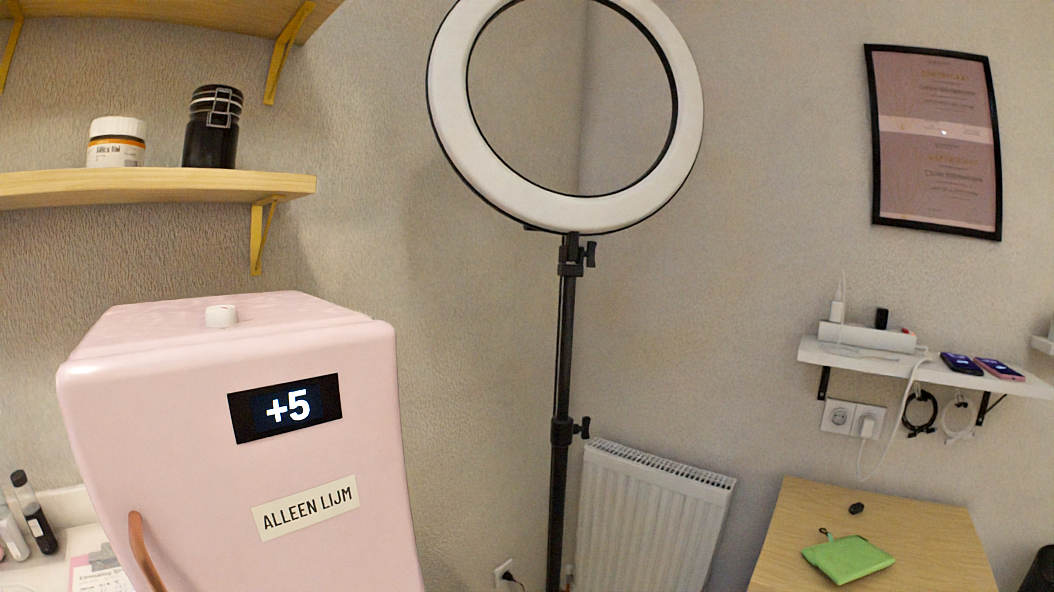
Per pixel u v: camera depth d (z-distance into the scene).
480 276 0.887
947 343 0.632
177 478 0.146
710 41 0.881
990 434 0.558
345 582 0.245
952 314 0.623
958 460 0.606
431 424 0.812
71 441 0.091
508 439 1.030
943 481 0.625
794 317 0.844
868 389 0.747
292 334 0.221
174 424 0.148
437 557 0.844
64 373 0.091
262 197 0.409
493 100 0.837
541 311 1.084
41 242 0.192
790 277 0.843
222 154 0.336
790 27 0.758
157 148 0.326
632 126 1.037
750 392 0.915
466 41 0.476
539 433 1.142
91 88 0.212
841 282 0.775
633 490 1.013
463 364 0.874
